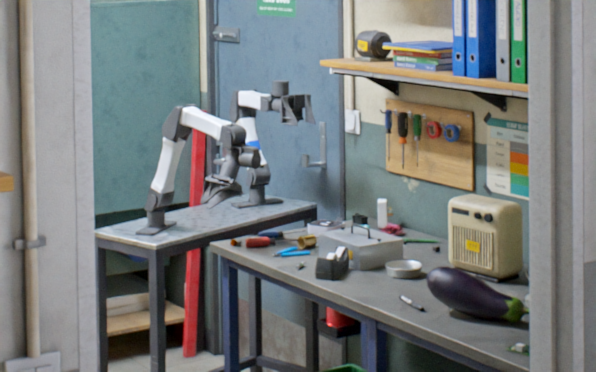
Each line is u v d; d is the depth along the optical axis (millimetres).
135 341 5745
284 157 5038
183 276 5761
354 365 4318
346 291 3509
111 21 5305
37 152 1816
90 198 1864
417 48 3847
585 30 2426
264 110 4527
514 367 2877
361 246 3727
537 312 2514
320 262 3636
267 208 4599
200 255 5574
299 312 4981
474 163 3992
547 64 2449
